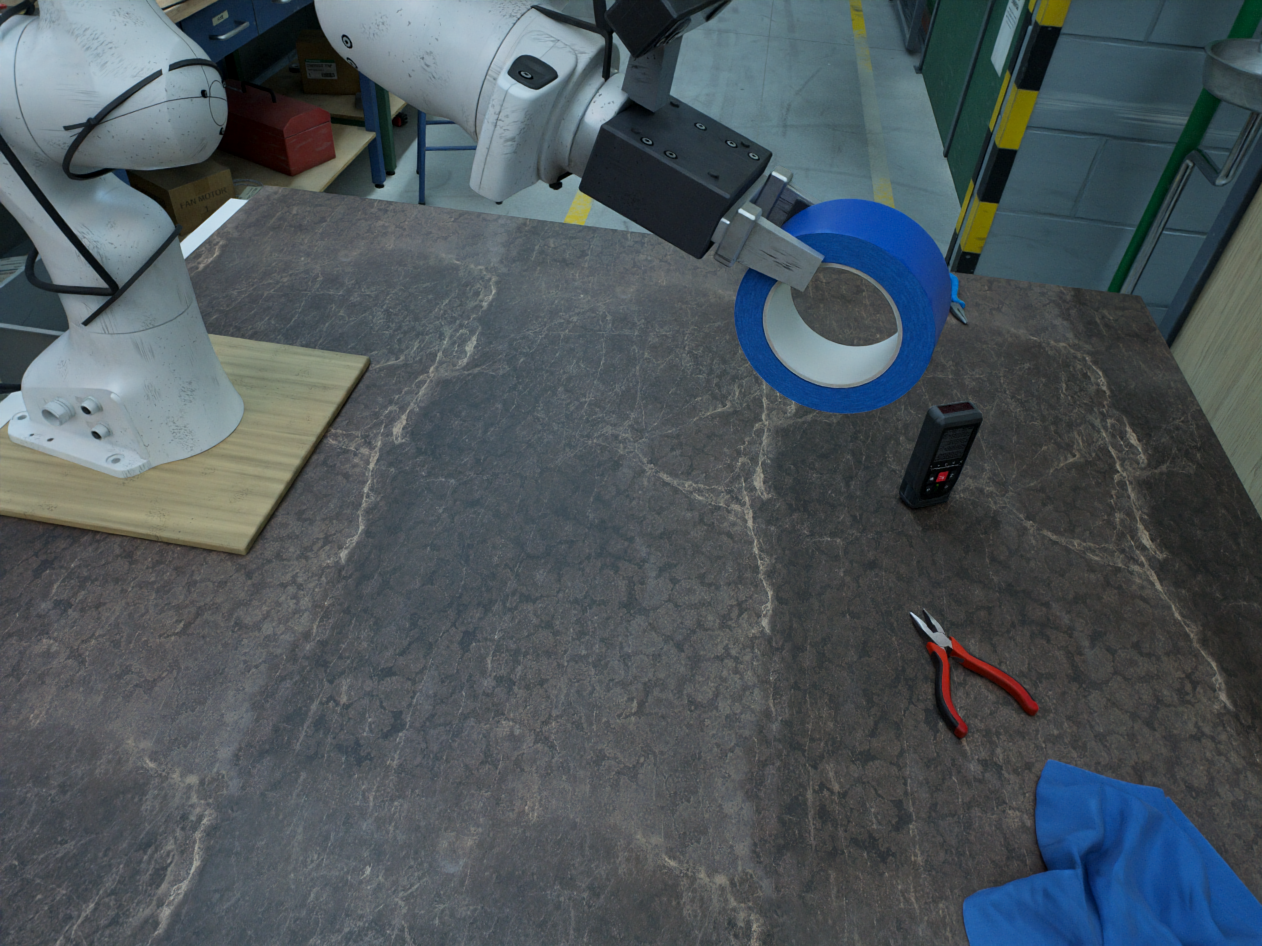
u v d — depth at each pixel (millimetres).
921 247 496
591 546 850
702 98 4286
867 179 3680
